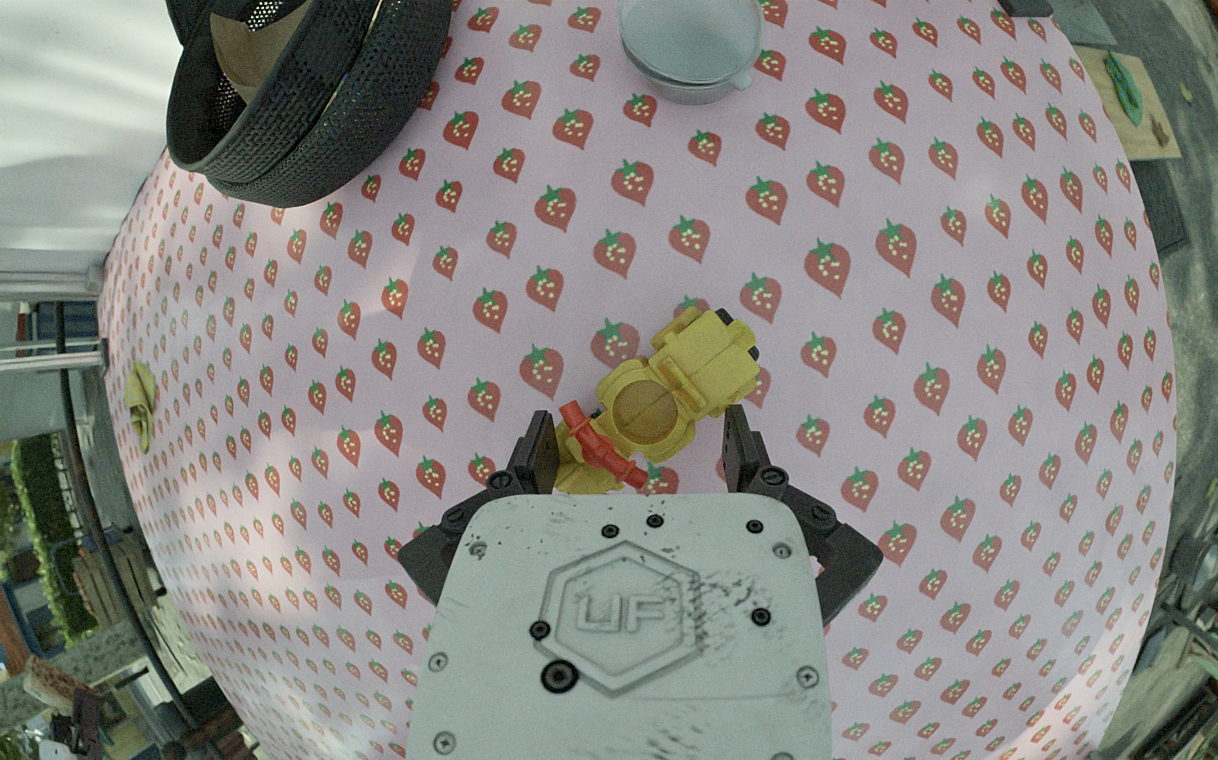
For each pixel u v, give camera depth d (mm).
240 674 425
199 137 197
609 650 79
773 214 209
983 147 169
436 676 76
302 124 178
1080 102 134
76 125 204
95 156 264
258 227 300
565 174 233
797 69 194
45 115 151
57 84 137
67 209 287
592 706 67
